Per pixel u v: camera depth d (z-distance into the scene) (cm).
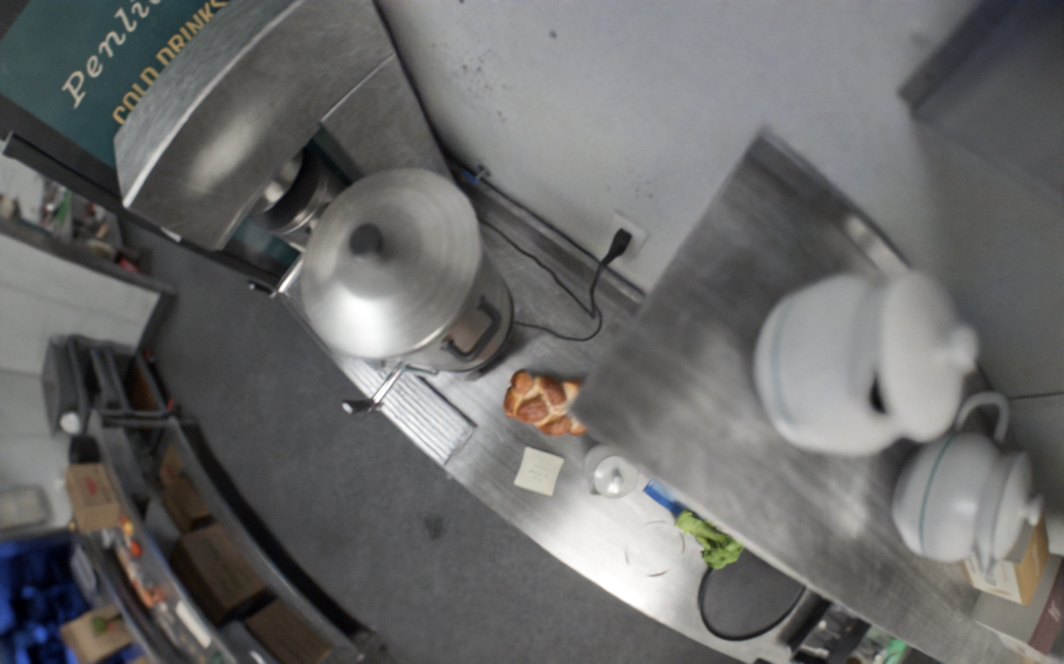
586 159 50.5
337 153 58.0
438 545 157.5
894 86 14.2
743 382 24.8
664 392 24.9
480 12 34.8
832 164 23.6
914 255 22.5
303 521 159.2
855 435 15.3
